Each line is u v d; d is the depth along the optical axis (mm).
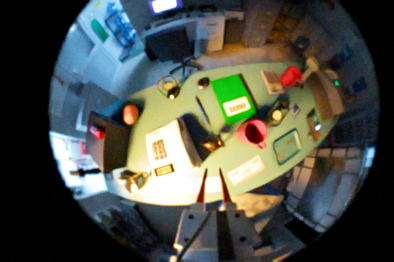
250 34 1377
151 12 795
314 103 421
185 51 907
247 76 449
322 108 373
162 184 298
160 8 795
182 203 275
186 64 1420
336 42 601
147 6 717
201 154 345
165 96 411
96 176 771
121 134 297
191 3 979
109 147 222
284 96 424
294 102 416
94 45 613
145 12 809
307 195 445
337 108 259
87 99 559
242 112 381
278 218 753
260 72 456
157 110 391
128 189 172
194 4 1014
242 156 344
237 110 383
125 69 1584
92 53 598
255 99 414
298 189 642
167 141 319
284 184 910
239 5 1137
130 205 673
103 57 941
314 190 404
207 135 367
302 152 340
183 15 1007
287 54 1790
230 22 1245
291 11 1052
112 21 874
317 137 333
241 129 313
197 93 416
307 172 669
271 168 326
